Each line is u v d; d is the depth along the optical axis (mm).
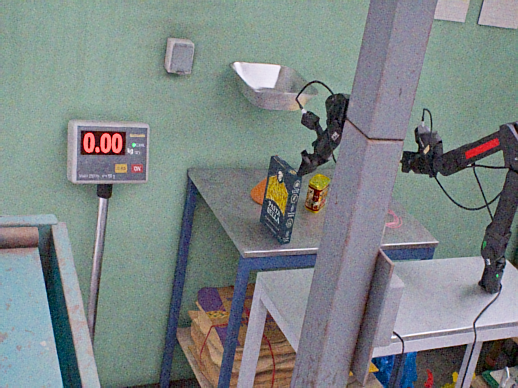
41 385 465
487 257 2439
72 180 2447
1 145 2457
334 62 2912
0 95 2398
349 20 2872
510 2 3185
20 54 2379
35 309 496
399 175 3270
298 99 2528
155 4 2514
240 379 2350
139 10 2497
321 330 1072
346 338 1083
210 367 2735
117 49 2512
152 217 2803
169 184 2784
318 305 1078
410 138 3221
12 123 2447
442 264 2552
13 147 2476
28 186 2547
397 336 2136
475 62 3229
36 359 474
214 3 2606
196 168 2810
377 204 1016
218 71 2706
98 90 2534
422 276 2453
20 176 2522
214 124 2777
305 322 1110
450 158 2488
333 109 2287
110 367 2964
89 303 2695
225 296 2952
